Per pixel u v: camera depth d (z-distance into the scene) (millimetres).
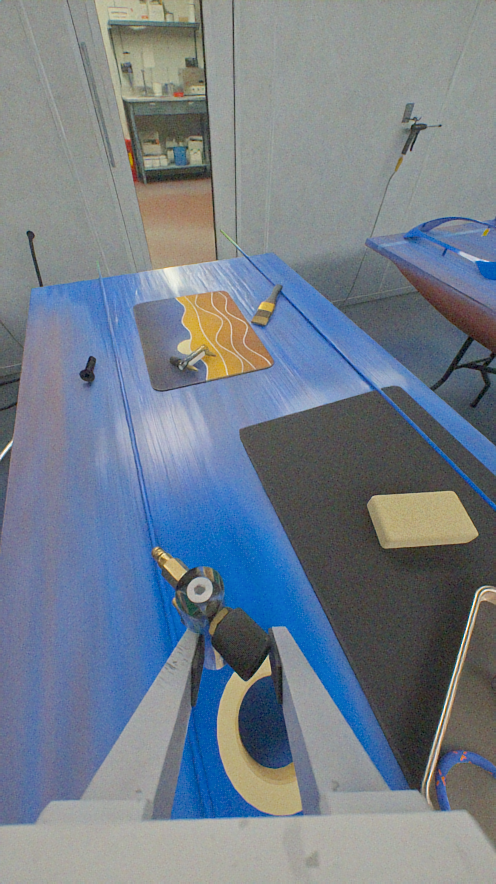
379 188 1835
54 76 1127
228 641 123
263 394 617
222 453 524
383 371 664
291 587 389
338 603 374
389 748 298
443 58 1492
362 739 302
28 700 320
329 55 1344
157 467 505
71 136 1249
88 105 1203
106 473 498
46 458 517
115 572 401
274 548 421
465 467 501
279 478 487
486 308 849
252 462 507
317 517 445
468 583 389
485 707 312
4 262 1465
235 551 418
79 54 1110
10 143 1206
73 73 1137
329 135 1555
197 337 742
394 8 1309
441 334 2127
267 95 1366
